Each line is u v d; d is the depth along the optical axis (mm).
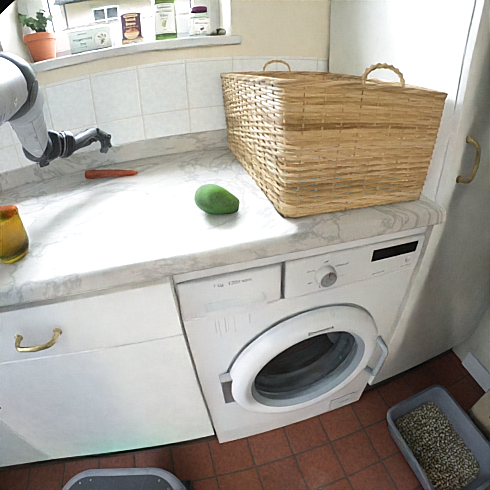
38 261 464
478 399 1069
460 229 695
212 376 734
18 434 658
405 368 1075
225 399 762
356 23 714
